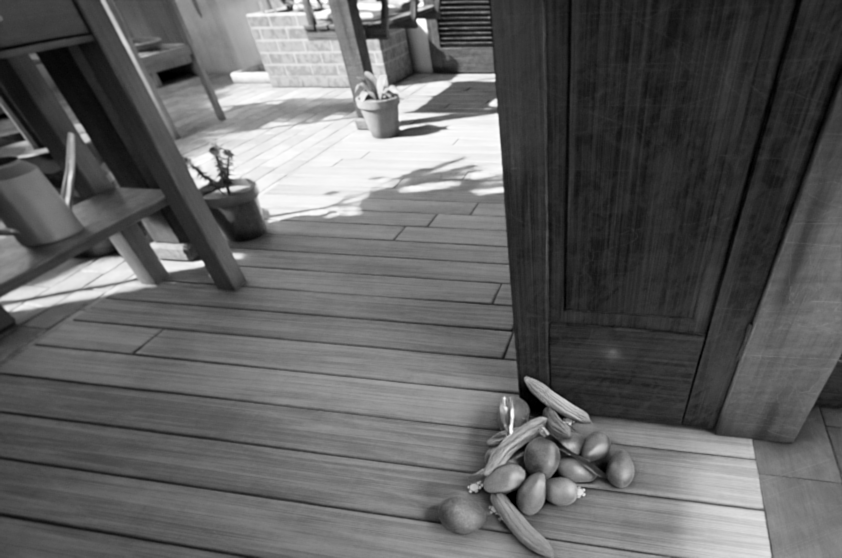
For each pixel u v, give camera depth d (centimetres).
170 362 134.0
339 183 230.1
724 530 91.0
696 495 96.7
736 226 76.0
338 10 253.9
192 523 96.0
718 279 83.4
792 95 62.7
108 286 166.4
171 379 128.6
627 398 106.3
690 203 74.8
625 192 75.4
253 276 167.5
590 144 71.4
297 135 291.4
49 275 173.4
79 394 125.5
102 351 139.4
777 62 61.2
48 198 116.2
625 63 63.7
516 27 62.8
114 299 160.6
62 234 119.9
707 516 93.3
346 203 211.9
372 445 109.3
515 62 65.6
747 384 95.9
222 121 322.0
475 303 151.0
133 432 114.8
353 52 266.5
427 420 114.6
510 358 130.3
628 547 89.2
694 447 105.8
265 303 154.5
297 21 357.2
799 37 58.5
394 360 131.3
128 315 152.1
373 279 163.2
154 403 122.0
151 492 101.8
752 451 104.5
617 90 66.0
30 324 150.8
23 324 151.6
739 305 85.3
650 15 59.8
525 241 84.0
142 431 115.3
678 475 100.4
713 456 103.7
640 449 105.8
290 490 101.0
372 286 159.9
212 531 94.5
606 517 93.8
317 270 169.3
